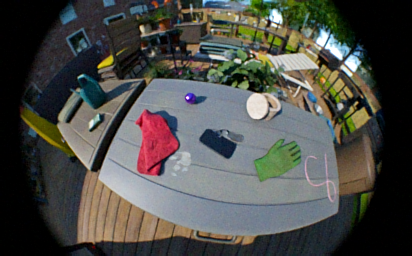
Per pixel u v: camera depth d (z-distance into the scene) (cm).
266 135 31.7
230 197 23.2
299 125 33.5
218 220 20.2
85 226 37.2
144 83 51.5
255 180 24.9
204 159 28.5
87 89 30.3
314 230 34.1
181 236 53.5
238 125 33.7
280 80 148.8
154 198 22.9
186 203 22.7
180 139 31.6
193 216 20.9
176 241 50.8
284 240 40.7
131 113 37.4
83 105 44.7
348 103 63.0
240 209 21.3
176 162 28.1
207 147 30.2
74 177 65.1
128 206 62.6
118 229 48.8
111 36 43.0
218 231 18.7
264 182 24.4
